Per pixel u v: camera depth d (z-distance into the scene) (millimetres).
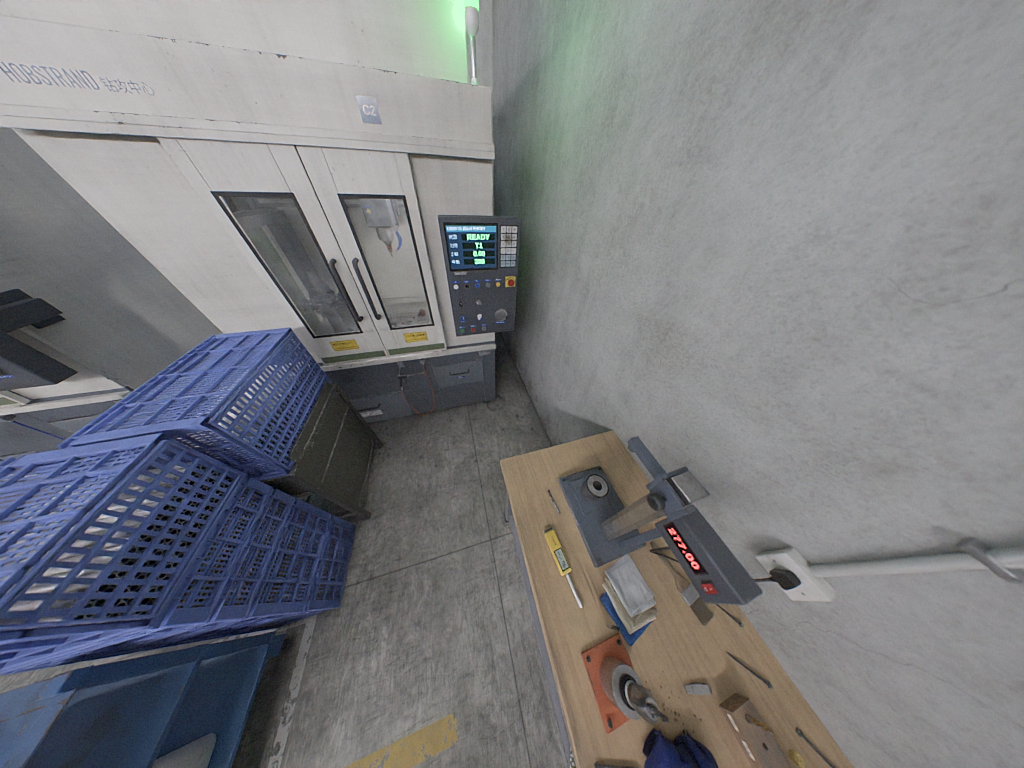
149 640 563
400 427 1961
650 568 656
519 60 1332
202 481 622
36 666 459
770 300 449
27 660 421
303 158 786
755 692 486
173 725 719
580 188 986
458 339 1589
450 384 1870
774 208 420
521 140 1503
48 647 406
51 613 371
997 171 239
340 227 952
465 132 887
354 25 710
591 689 484
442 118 842
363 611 1099
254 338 949
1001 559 259
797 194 389
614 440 1001
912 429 316
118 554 454
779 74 382
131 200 752
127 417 612
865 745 400
